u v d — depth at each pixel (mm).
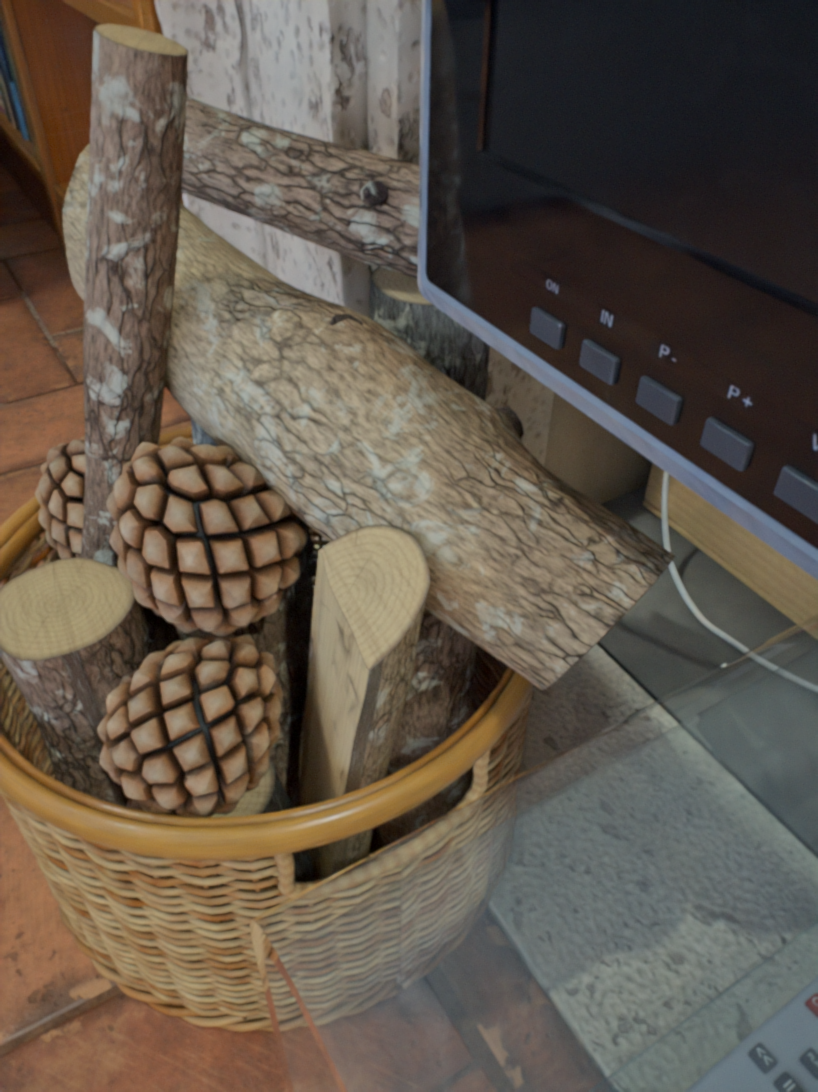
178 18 601
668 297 199
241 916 396
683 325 198
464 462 334
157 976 451
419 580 320
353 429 335
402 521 335
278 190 387
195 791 349
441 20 237
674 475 221
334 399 335
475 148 243
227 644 375
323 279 599
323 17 484
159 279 341
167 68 293
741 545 735
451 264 273
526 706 456
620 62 191
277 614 430
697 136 180
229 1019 469
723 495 205
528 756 611
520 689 402
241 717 361
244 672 366
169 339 375
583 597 322
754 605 727
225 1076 458
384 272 424
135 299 341
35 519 500
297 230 399
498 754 417
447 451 335
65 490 466
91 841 358
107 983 494
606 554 327
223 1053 467
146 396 375
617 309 215
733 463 197
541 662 335
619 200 205
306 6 495
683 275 193
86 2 745
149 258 332
